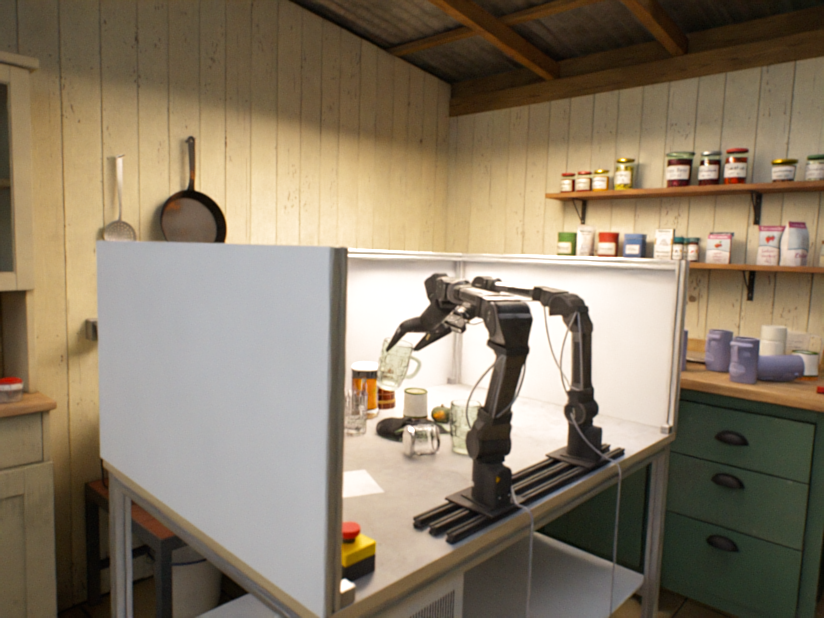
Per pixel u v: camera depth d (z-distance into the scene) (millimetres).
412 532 1161
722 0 2314
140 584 2253
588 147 2866
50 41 1893
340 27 2882
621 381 2033
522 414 2057
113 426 1438
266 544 975
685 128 2565
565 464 1514
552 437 1805
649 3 2226
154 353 1250
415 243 3289
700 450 2040
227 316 1028
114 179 2075
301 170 2669
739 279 2454
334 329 843
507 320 1145
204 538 1143
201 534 1151
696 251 2430
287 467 921
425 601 1433
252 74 2442
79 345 2038
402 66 3090
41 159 1904
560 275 2176
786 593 1887
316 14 2768
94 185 2028
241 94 2413
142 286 1276
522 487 1361
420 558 1063
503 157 3191
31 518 1612
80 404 2057
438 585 1089
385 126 3037
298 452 899
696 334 2578
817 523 1837
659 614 2168
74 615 2053
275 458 944
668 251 2546
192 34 2238
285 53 2551
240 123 2421
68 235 1982
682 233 2595
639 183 2710
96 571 2110
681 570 2103
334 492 879
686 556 2089
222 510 1075
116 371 1407
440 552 1086
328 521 867
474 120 3306
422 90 3221
